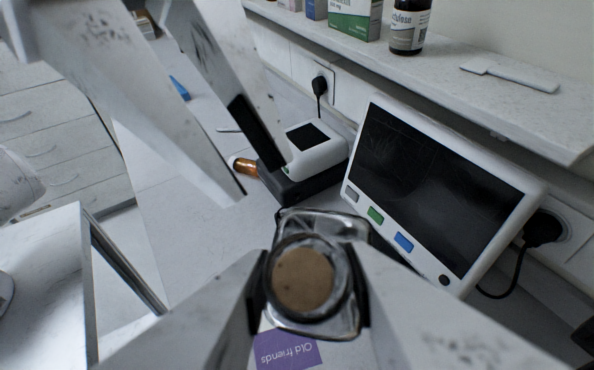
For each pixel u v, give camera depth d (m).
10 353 0.590
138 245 1.760
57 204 1.681
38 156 1.467
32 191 0.663
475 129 0.487
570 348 0.462
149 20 1.649
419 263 0.472
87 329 0.623
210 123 0.974
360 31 0.487
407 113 0.438
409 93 0.580
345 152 0.676
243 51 0.115
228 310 0.067
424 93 0.389
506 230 0.354
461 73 0.393
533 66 0.394
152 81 0.094
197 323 0.063
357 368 0.461
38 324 0.628
